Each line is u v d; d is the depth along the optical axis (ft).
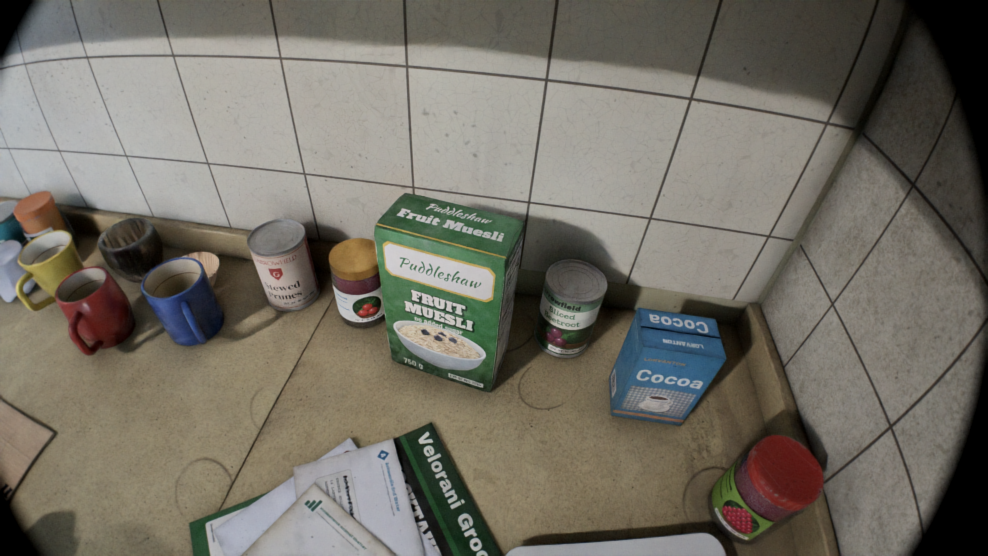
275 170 1.978
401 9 1.452
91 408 1.636
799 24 1.256
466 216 1.488
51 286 1.907
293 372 1.834
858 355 1.314
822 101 1.389
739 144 1.549
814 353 1.548
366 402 1.748
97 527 1.309
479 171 1.810
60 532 1.267
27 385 1.674
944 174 1.019
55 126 2.007
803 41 1.285
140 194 2.219
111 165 2.119
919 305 1.085
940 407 0.945
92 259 2.286
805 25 1.253
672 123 1.548
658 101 1.508
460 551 1.359
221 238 2.262
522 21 1.418
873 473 1.146
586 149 1.671
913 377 1.067
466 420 1.710
